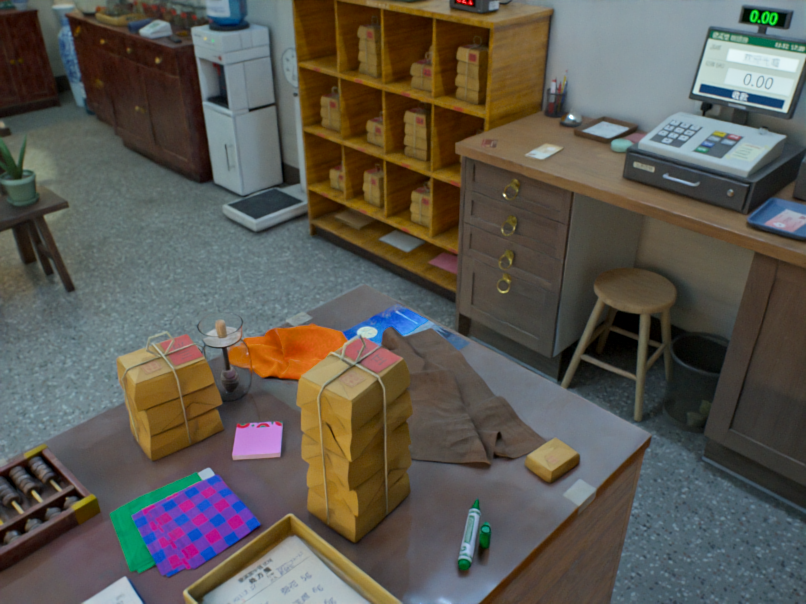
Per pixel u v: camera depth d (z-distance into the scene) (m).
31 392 2.867
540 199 2.546
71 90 6.496
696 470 2.494
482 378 1.353
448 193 3.304
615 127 2.787
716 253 2.752
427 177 3.619
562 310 2.707
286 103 4.336
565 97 2.912
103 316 3.334
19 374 2.966
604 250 2.774
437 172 3.164
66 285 3.490
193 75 4.321
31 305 3.417
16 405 2.800
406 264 3.540
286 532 1.047
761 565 2.162
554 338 2.750
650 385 2.890
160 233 4.057
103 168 4.893
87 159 5.037
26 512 1.056
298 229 4.093
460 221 2.859
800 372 2.109
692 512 2.336
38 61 5.836
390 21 3.070
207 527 1.049
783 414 2.197
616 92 2.795
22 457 1.147
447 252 3.644
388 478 1.047
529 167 2.467
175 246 3.923
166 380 1.132
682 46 2.551
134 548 1.029
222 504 1.080
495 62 2.725
